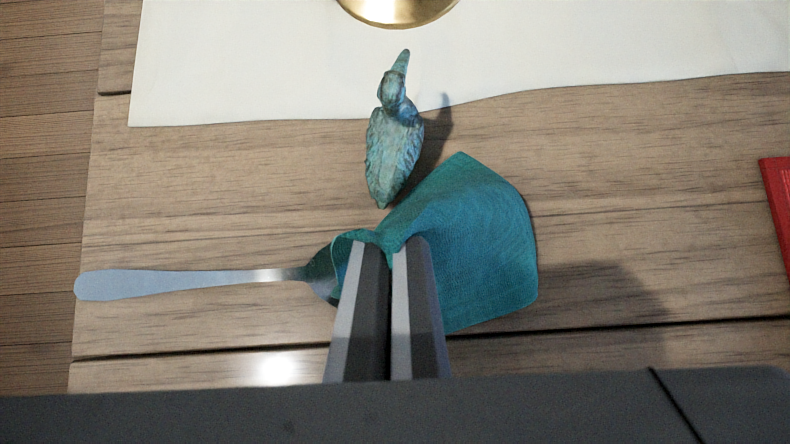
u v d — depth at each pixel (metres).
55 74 1.111
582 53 0.248
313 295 0.227
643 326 0.218
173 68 0.258
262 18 0.262
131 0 0.271
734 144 0.234
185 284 0.223
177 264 0.234
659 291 0.219
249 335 0.224
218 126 0.250
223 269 0.232
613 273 0.222
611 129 0.239
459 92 0.246
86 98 1.092
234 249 0.234
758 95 0.239
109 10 0.270
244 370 0.220
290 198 0.239
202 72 0.256
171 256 0.235
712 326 0.215
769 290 0.217
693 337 0.214
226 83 0.254
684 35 0.247
